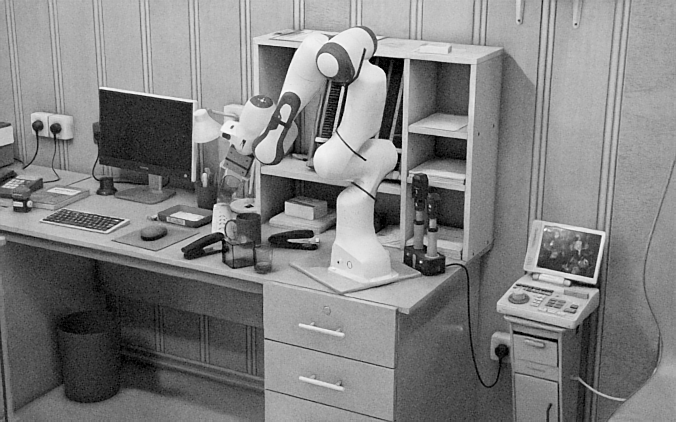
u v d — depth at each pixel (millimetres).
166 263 3619
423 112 3598
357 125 3221
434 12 3616
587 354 3673
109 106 4194
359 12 3743
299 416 3435
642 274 3289
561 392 3453
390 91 3689
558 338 3364
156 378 4469
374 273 3329
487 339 3831
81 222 3848
